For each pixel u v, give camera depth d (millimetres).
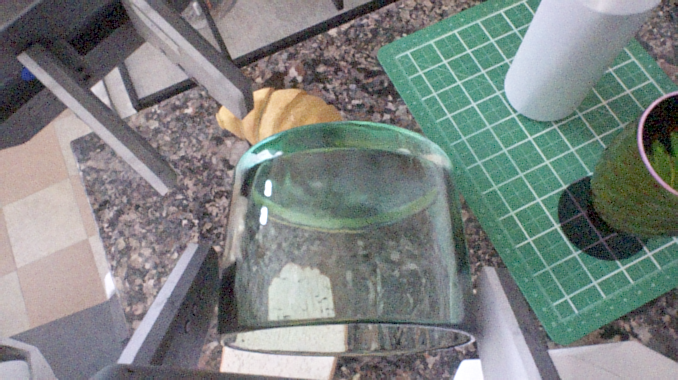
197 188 438
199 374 98
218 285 166
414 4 497
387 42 482
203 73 181
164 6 177
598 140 433
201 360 386
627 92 448
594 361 198
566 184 420
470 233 412
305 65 478
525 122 442
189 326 134
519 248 403
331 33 489
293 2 568
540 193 418
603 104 445
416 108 453
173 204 434
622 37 329
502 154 433
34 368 762
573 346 377
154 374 98
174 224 427
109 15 198
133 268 415
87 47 195
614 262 395
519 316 137
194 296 139
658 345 374
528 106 422
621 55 462
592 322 380
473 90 456
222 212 429
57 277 1345
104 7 193
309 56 481
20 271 1356
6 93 184
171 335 124
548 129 439
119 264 417
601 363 197
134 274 413
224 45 509
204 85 194
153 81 539
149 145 170
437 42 477
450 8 493
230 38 554
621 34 325
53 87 166
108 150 455
